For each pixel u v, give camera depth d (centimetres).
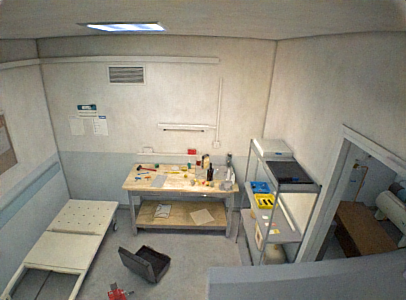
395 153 96.2
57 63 267.7
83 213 302.7
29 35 201.9
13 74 222.5
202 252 294.6
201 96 289.7
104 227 281.2
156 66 272.9
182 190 275.8
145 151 320.4
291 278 47.5
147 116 300.7
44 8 83.1
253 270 49.5
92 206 317.9
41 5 76.6
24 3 68.0
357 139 123.1
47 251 237.8
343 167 144.1
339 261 51.3
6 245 214.3
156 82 281.4
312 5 73.1
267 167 191.5
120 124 305.1
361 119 121.2
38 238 273.1
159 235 319.4
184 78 279.7
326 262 51.2
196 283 252.2
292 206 212.0
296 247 197.8
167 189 274.9
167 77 278.9
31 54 248.8
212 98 291.0
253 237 242.4
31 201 262.2
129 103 292.6
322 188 159.3
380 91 105.7
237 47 264.3
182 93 287.8
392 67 96.4
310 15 91.7
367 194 364.0
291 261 205.8
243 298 49.6
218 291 47.7
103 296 229.0
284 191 160.9
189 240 313.1
